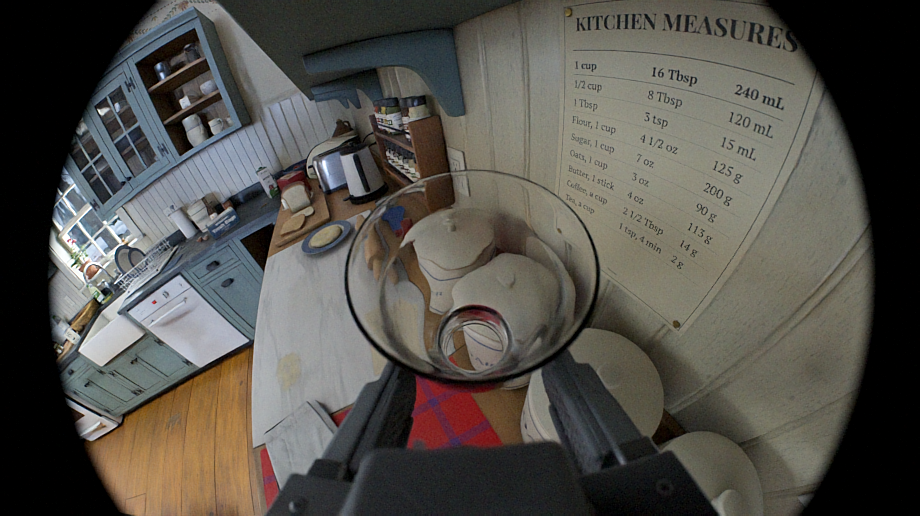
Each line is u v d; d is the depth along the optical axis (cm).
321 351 48.5
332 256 73.2
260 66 104.9
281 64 21.2
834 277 6.4
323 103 142.4
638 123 15.7
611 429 6.0
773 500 10.3
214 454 101.8
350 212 93.6
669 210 17.0
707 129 11.2
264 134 132.3
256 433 35.6
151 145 74.5
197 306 118.7
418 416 37.2
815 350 8.1
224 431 113.9
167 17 49.8
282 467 29.7
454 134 44.5
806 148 6.0
